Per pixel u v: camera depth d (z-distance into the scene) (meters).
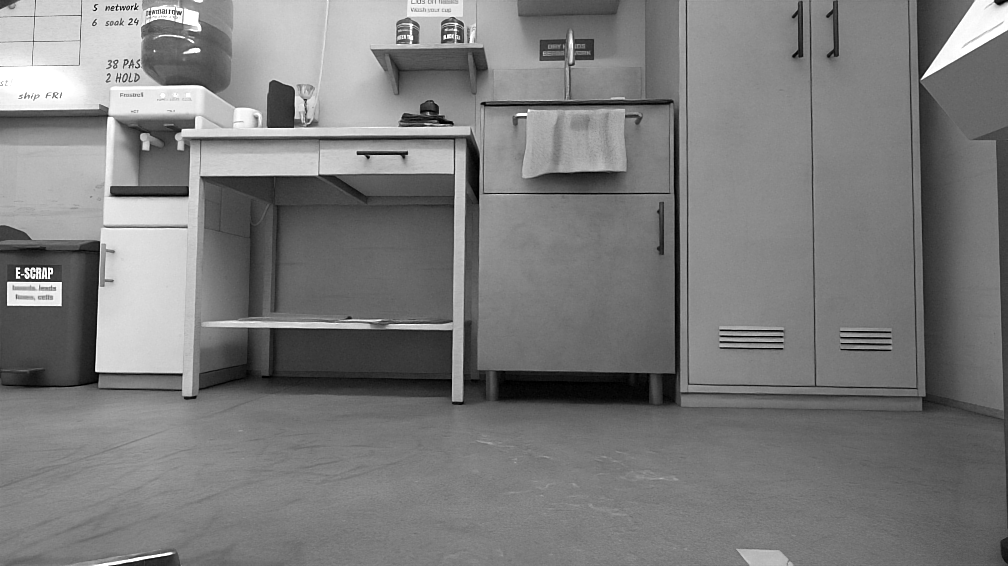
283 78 2.012
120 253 1.637
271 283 1.930
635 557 0.582
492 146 1.499
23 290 1.682
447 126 1.467
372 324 1.496
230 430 1.135
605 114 1.416
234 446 1.011
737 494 0.780
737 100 1.468
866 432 1.173
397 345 1.946
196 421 1.217
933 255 1.566
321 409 1.366
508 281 1.465
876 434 1.155
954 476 0.872
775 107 1.461
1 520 0.663
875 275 1.429
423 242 1.957
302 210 1.986
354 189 1.791
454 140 1.476
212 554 0.580
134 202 1.643
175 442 1.035
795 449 1.028
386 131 1.466
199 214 1.512
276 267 1.982
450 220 1.955
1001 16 0.452
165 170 1.765
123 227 1.651
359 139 1.501
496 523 0.669
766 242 1.448
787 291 1.439
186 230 1.629
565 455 0.972
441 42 1.869
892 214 1.433
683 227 1.461
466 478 0.839
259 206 1.996
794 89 1.461
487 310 1.465
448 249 1.951
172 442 1.035
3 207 2.050
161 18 1.685
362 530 0.644
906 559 0.584
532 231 1.467
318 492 0.771
